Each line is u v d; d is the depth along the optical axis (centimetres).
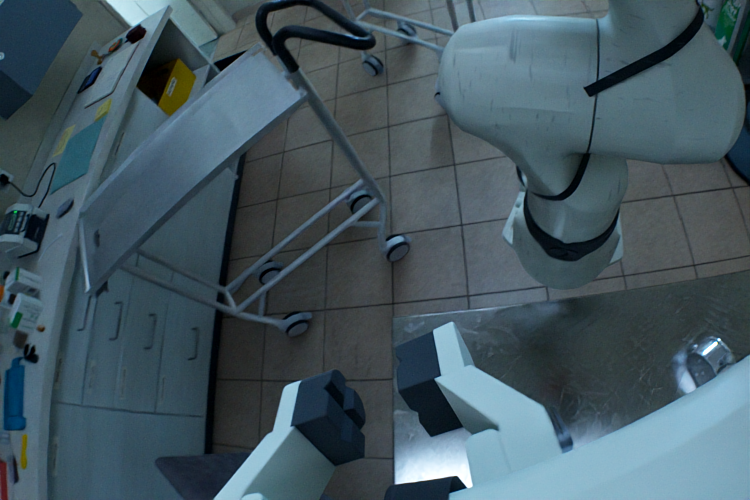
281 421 8.6
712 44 18.7
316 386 9.2
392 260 161.7
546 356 51.9
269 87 93.6
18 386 91.7
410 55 208.4
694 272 121.1
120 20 178.6
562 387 49.6
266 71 97.0
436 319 59.5
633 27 19.4
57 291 99.3
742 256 114.9
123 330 123.7
